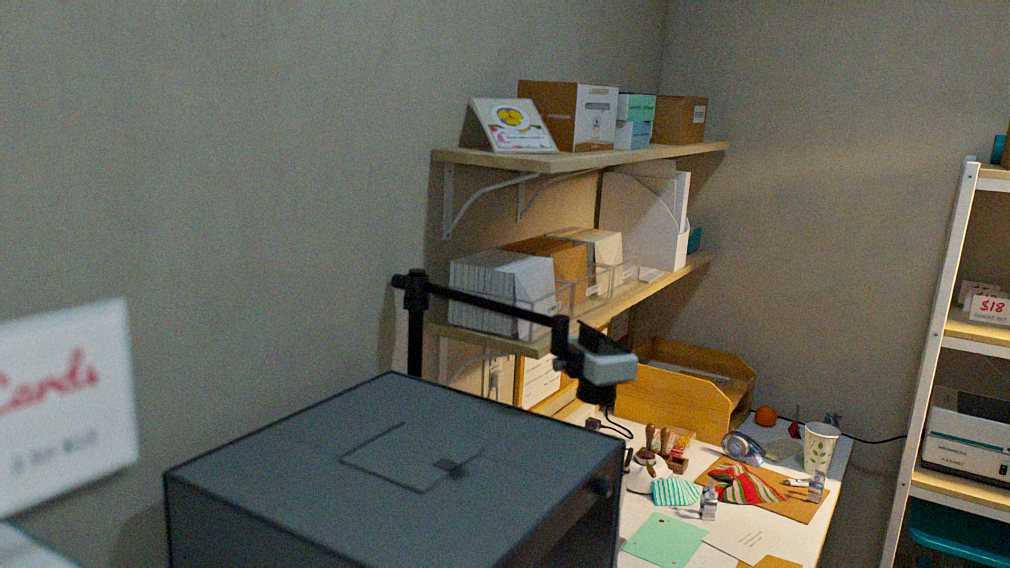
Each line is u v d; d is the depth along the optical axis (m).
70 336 0.430
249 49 0.873
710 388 1.836
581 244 1.497
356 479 0.840
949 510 1.768
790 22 1.866
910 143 1.783
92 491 0.800
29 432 0.419
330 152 1.017
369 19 1.036
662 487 1.592
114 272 0.777
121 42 0.740
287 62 0.925
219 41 0.836
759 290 2.038
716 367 2.076
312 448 0.906
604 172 1.845
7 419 0.408
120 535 0.840
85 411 0.446
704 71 1.999
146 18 0.758
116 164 0.758
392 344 1.217
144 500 0.859
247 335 0.948
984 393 1.806
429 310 1.292
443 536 0.742
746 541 1.456
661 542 1.437
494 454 0.916
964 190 1.462
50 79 0.689
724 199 2.039
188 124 0.821
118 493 0.828
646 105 1.475
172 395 0.867
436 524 0.762
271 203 0.943
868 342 1.920
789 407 2.059
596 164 1.245
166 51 0.783
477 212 1.369
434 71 1.184
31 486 0.426
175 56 0.793
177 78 0.800
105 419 0.458
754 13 1.906
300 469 0.855
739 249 2.045
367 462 0.871
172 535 0.850
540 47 1.461
